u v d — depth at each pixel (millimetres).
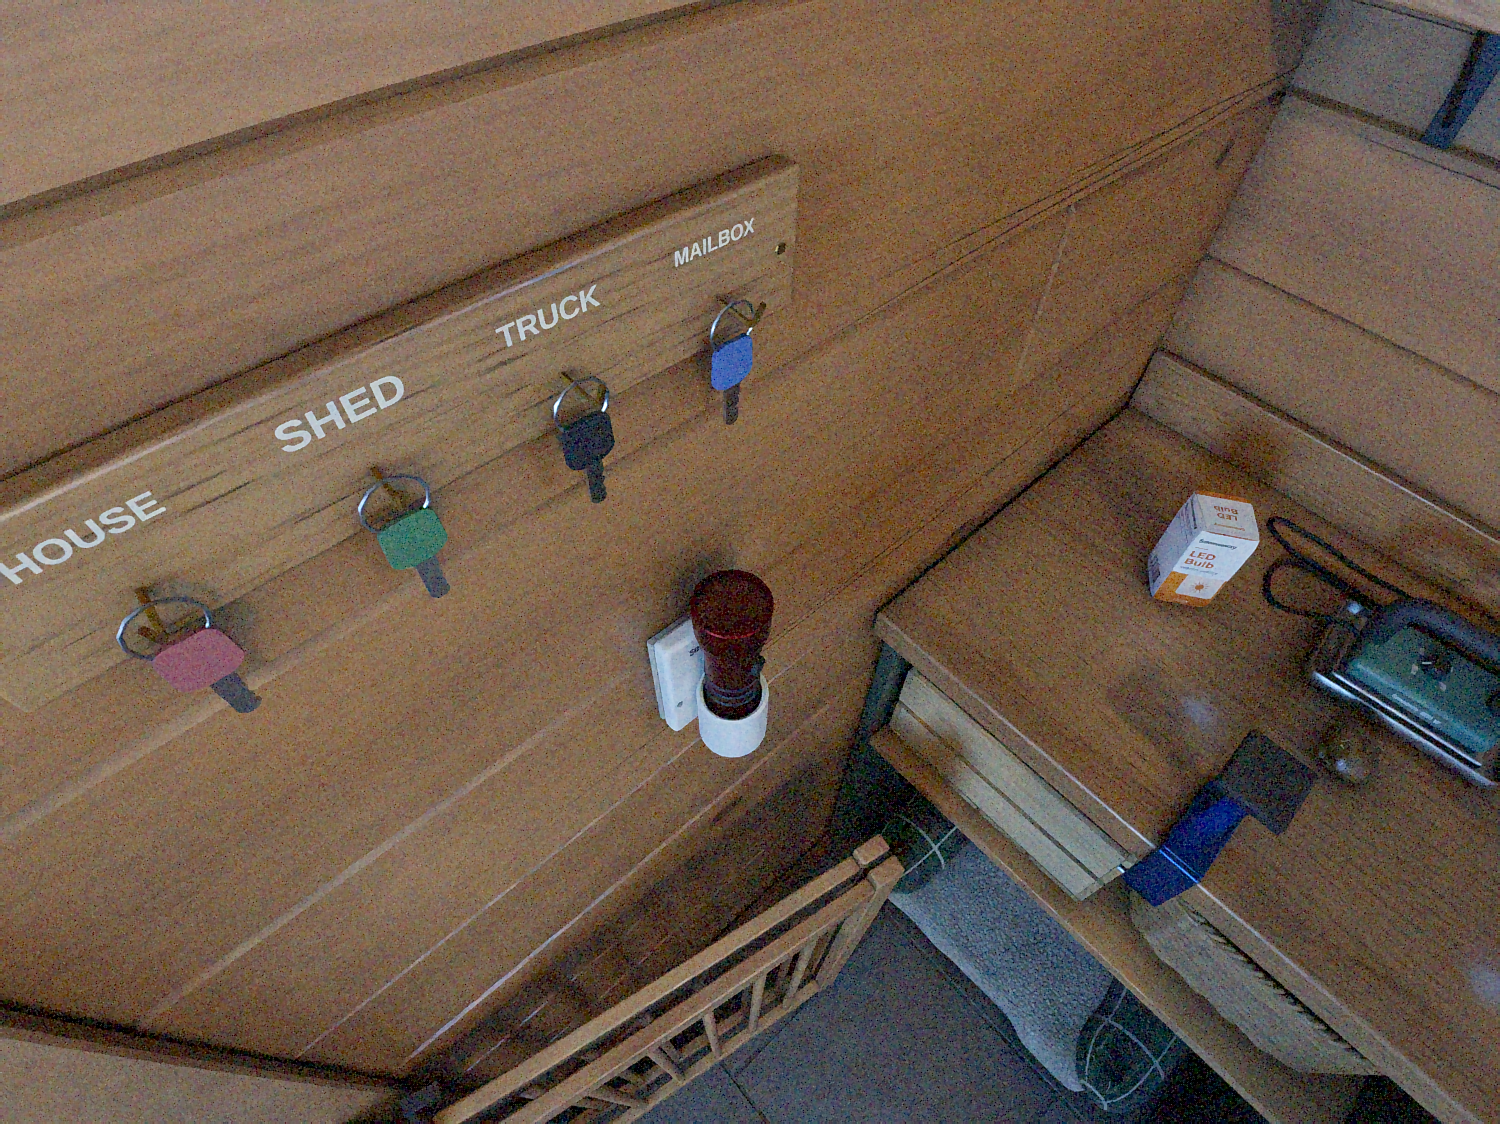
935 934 1390
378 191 227
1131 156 573
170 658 241
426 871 498
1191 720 740
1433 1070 555
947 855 1418
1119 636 800
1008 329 611
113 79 169
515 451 330
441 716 408
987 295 549
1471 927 619
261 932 417
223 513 237
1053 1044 1266
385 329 243
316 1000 501
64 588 216
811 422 488
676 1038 1326
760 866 1239
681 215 292
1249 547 739
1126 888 968
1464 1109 539
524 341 277
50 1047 326
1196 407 959
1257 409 901
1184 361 950
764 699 538
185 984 398
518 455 333
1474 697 700
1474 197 660
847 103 338
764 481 492
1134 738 728
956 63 371
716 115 294
